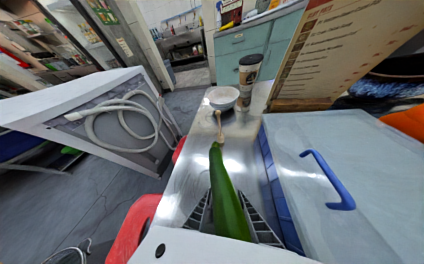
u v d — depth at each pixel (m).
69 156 1.434
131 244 0.404
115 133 0.570
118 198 0.983
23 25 1.973
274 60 1.228
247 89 0.396
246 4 1.216
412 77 0.202
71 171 1.372
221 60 1.337
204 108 0.390
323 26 0.178
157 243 0.066
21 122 0.349
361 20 0.169
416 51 1.073
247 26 1.053
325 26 0.177
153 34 3.816
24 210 1.147
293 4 0.947
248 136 0.262
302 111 0.268
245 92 0.400
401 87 0.213
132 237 0.417
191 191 0.205
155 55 1.873
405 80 0.206
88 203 1.023
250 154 0.229
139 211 0.469
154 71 2.111
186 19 3.312
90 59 1.575
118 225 0.838
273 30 1.049
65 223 0.956
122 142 0.611
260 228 0.099
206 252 0.059
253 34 1.094
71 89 0.554
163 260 0.057
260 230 0.099
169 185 0.223
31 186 1.349
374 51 0.187
